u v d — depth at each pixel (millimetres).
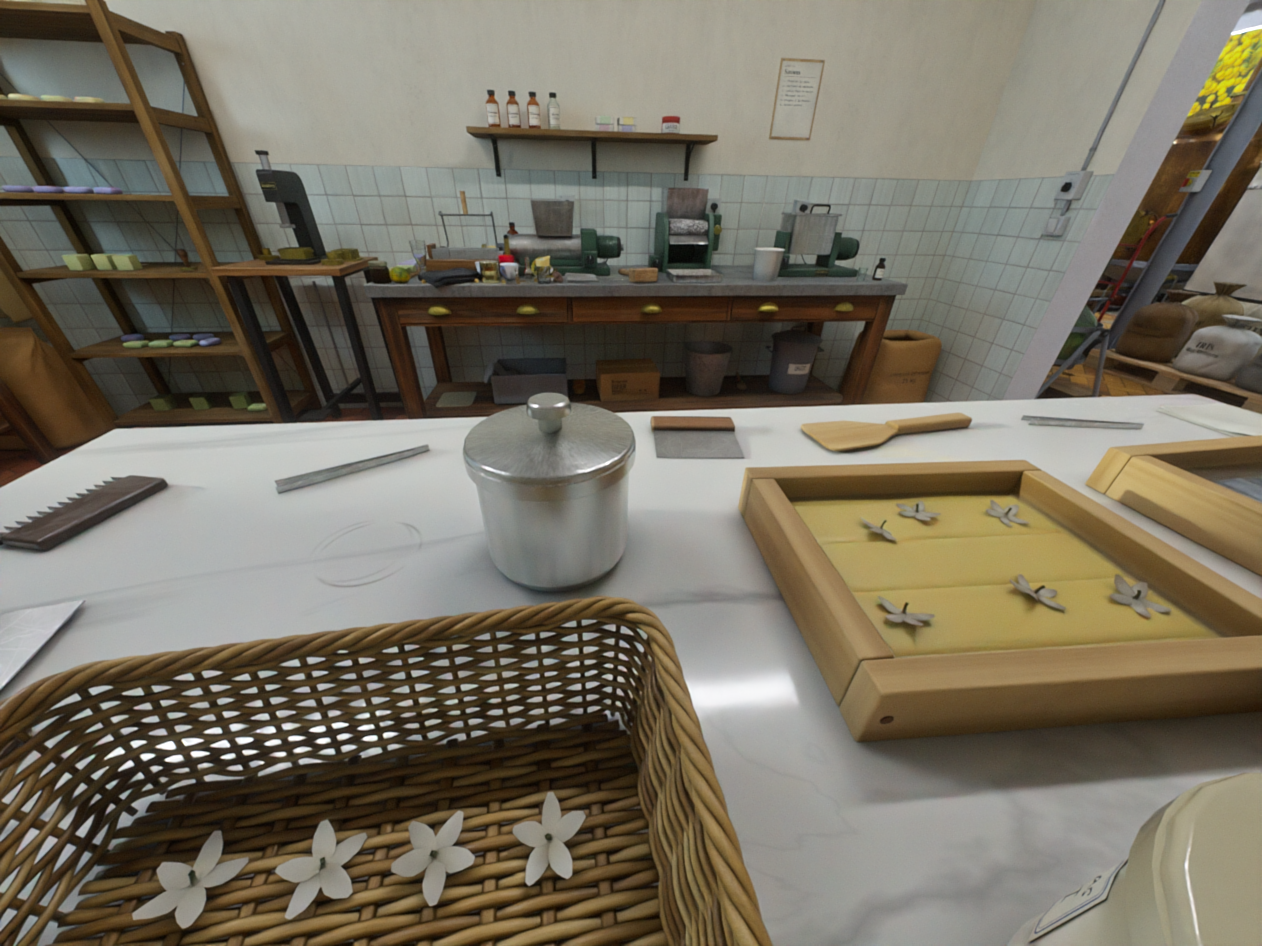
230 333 2498
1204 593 312
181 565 380
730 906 137
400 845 218
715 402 2529
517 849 213
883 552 364
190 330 2528
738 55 2163
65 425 2312
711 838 151
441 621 224
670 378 2860
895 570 346
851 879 210
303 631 324
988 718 259
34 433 2156
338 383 2779
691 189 2222
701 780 165
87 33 1783
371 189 2279
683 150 2341
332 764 244
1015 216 2333
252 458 535
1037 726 269
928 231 2698
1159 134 1841
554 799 223
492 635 233
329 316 2571
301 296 2501
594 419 363
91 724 208
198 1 1874
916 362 2630
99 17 1582
